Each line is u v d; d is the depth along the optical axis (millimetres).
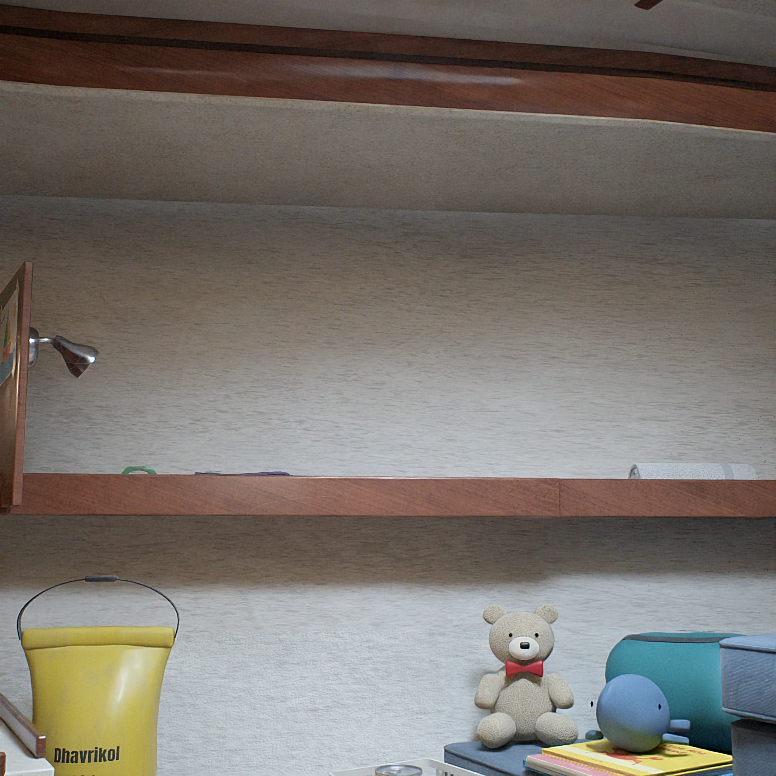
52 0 1662
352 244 2310
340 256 2293
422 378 2204
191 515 1860
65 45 1638
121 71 1653
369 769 1646
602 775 1500
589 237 2392
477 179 2144
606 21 1779
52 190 2180
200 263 2231
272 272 2250
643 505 1999
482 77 1755
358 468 2102
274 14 1724
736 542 2153
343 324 2227
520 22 1779
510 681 1865
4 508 1810
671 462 2191
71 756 1579
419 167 2067
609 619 2085
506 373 2237
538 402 2216
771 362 2307
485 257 2347
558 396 2226
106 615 1951
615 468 2173
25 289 1746
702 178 2144
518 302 2309
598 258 2372
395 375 2198
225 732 1899
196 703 1915
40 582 1951
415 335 2243
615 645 1935
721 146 1963
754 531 2162
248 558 2020
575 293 2331
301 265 2268
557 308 2311
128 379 2103
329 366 2183
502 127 1861
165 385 2110
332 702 1952
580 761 1569
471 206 2329
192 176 2103
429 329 2254
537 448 2174
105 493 1840
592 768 1544
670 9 1741
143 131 1859
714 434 2226
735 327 2334
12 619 1924
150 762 1651
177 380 2118
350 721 1941
